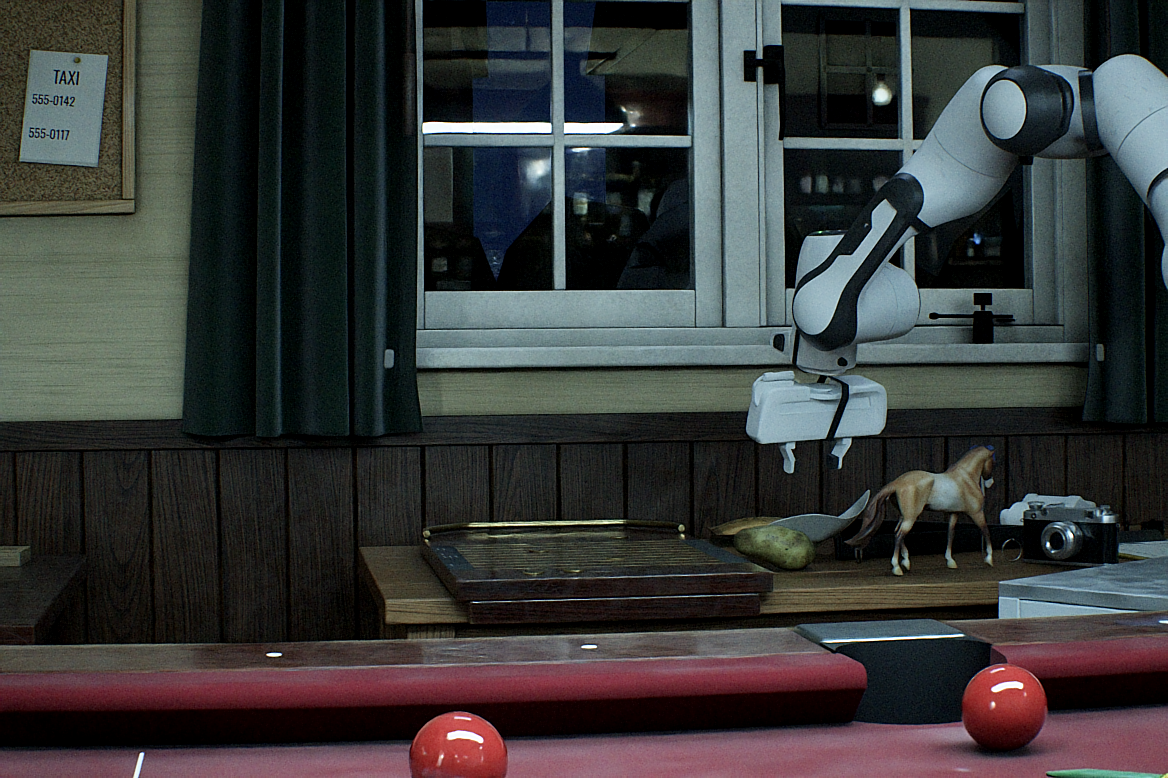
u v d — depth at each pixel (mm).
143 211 3123
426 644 1350
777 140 3359
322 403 3060
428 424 3188
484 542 2821
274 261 3020
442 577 2563
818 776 1127
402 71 3123
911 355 3268
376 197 3047
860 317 2582
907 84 3399
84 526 3127
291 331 3122
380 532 3192
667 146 3343
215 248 3062
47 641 2802
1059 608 2138
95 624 3132
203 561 3154
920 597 2502
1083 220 3421
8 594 2521
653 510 3255
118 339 3123
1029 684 1162
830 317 2570
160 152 3124
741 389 3270
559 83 3313
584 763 1172
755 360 3231
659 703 1245
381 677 1231
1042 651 1294
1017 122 2314
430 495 3203
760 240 3339
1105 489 3368
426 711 1224
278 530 3170
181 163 3130
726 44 3321
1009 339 3407
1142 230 3228
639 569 2479
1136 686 1297
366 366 3054
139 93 3117
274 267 3020
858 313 2577
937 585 2505
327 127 3040
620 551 2689
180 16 3122
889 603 2496
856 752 1190
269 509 3167
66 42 3084
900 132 3411
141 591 3141
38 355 3106
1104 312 3312
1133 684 1295
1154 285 3262
